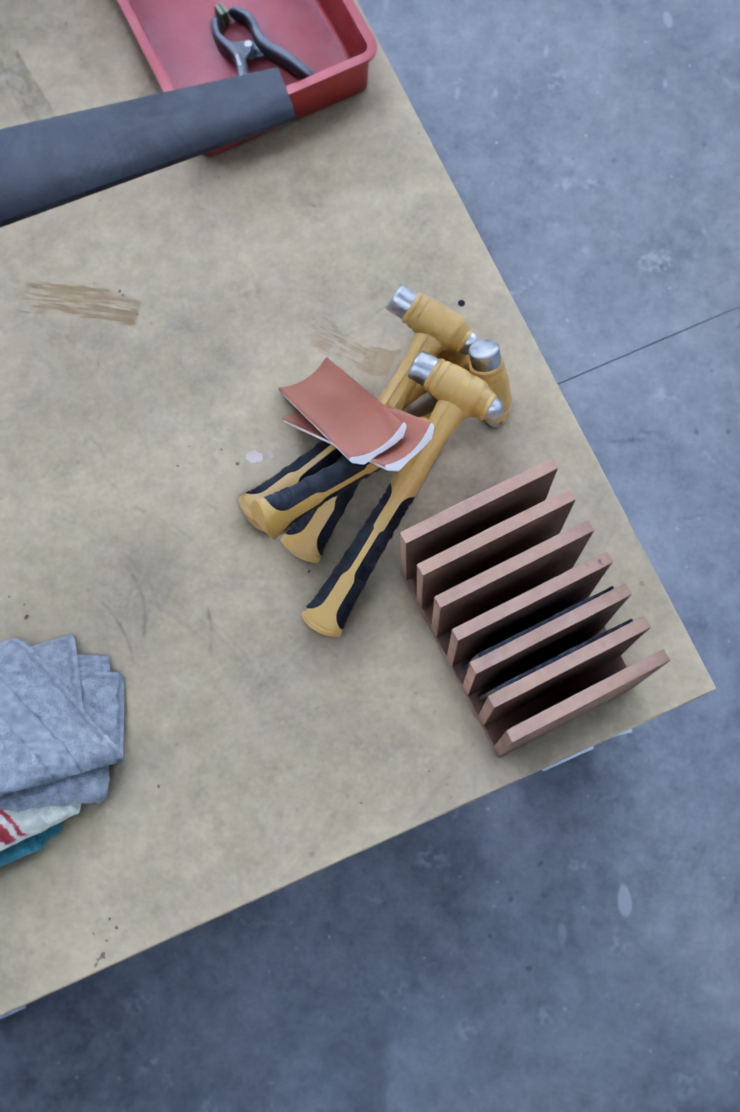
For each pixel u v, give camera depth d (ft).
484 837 6.867
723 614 7.168
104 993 6.693
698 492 7.365
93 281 4.485
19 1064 6.608
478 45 8.209
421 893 6.795
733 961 6.669
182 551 4.211
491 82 8.133
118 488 4.276
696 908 6.744
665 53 8.163
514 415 4.316
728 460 7.414
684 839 6.841
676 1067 6.536
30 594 4.183
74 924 3.898
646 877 6.793
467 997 6.649
